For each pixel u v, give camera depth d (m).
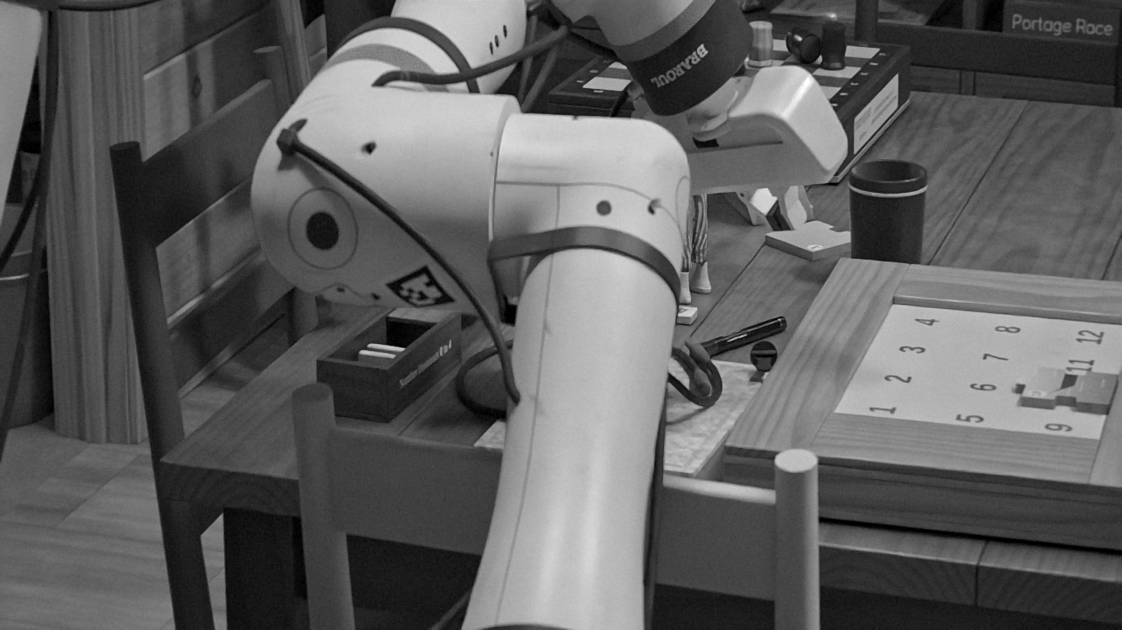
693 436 2.437
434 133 1.941
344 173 1.932
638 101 2.488
